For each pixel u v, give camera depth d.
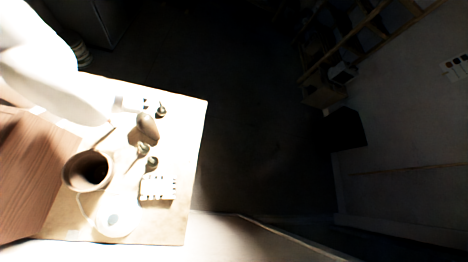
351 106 1.697
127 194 0.427
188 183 0.499
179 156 0.521
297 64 2.346
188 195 0.485
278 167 1.519
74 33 1.072
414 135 1.100
